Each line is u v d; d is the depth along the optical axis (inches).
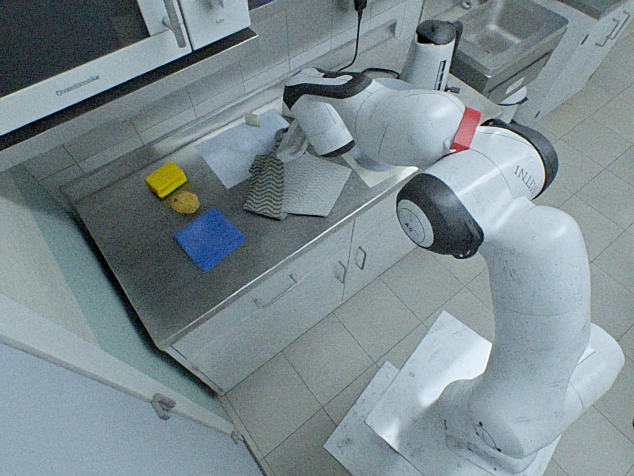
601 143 96.42
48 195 42.46
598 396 22.40
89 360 21.67
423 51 46.99
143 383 28.96
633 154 94.55
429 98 19.89
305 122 31.12
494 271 19.31
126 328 36.52
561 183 90.49
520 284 18.20
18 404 13.60
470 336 38.44
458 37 50.39
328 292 61.46
